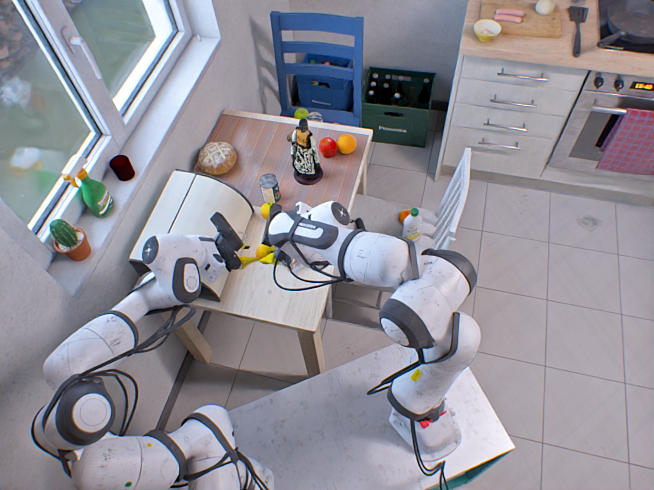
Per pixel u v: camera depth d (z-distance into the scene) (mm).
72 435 904
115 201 1638
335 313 2450
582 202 2716
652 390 2167
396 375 1083
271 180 1828
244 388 2277
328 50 2286
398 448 1464
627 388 2178
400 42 2832
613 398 2160
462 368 1041
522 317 2382
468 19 2157
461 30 2678
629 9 2107
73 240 1459
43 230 1465
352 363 1608
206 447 1117
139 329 1862
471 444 1458
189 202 1695
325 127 2096
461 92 2299
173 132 1843
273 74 2770
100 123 1621
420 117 2798
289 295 1687
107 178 1693
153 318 1951
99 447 976
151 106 1872
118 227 1618
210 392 2276
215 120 2167
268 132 2097
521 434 2104
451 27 2678
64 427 903
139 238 1622
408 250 991
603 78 2038
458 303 971
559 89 2157
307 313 1648
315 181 1929
